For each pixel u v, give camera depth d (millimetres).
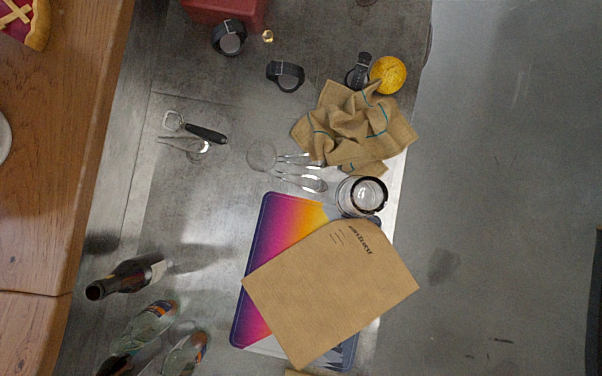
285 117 702
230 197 693
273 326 673
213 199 693
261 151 698
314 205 690
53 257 509
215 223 690
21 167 516
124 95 619
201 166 697
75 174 515
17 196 514
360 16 713
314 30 712
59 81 523
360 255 677
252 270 683
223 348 676
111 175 623
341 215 689
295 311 673
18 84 523
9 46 526
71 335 588
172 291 683
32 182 515
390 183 695
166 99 704
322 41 711
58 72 524
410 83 706
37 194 514
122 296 683
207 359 676
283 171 696
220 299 682
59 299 512
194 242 688
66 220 512
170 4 715
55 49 526
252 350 675
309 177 679
